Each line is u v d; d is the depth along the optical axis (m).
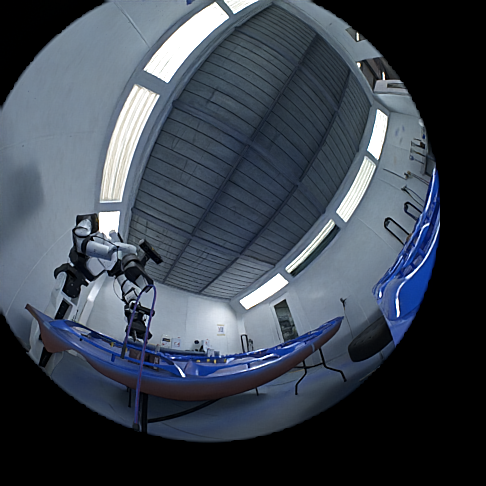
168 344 1.560
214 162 1.548
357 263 1.109
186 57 0.770
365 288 0.746
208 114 1.253
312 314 1.408
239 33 0.588
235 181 1.675
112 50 0.246
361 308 0.618
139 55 0.491
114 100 0.718
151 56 0.582
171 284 2.825
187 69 0.910
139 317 0.418
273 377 0.161
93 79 0.344
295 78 0.911
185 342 1.852
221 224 1.980
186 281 2.735
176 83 1.001
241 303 3.060
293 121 1.253
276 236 2.144
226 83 1.067
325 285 1.528
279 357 0.273
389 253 0.538
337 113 1.023
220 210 1.872
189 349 1.727
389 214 0.690
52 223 0.583
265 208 1.853
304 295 1.826
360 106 0.782
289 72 0.879
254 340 2.063
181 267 2.476
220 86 1.086
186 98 1.161
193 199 1.776
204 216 1.873
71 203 0.820
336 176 1.589
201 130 1.365
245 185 1.701
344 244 1.521
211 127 1.349
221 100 1.170
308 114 1.170
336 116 1.080
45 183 0.417
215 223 1.973
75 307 0.311
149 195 1.738
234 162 1.559
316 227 2.038
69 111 0.354
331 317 1.033
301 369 0.689
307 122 1.230
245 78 1.019
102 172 1.146
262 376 0.167
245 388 0.126
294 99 1.092
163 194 1.731
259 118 1.280
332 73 0.638
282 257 2.454
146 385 0.081
